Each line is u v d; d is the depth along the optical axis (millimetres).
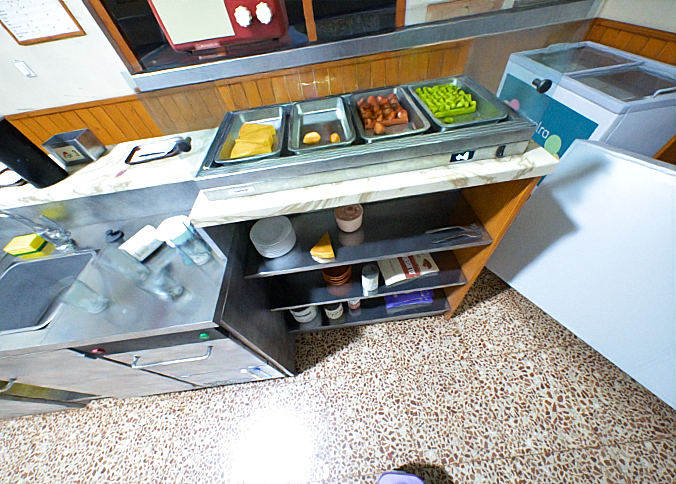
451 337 1376
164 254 828
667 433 1035
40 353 702
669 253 916
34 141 1987
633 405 1105
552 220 1181
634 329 1032
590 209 1065
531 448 1053
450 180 611
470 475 1022
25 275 910
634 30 1528
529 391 1180
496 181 629
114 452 1211
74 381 946
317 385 1299
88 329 676
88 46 1582
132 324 671
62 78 1696
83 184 796
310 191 638
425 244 879
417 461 1067
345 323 1335
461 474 1027
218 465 1134
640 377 1048
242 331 812
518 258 1337
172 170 789
